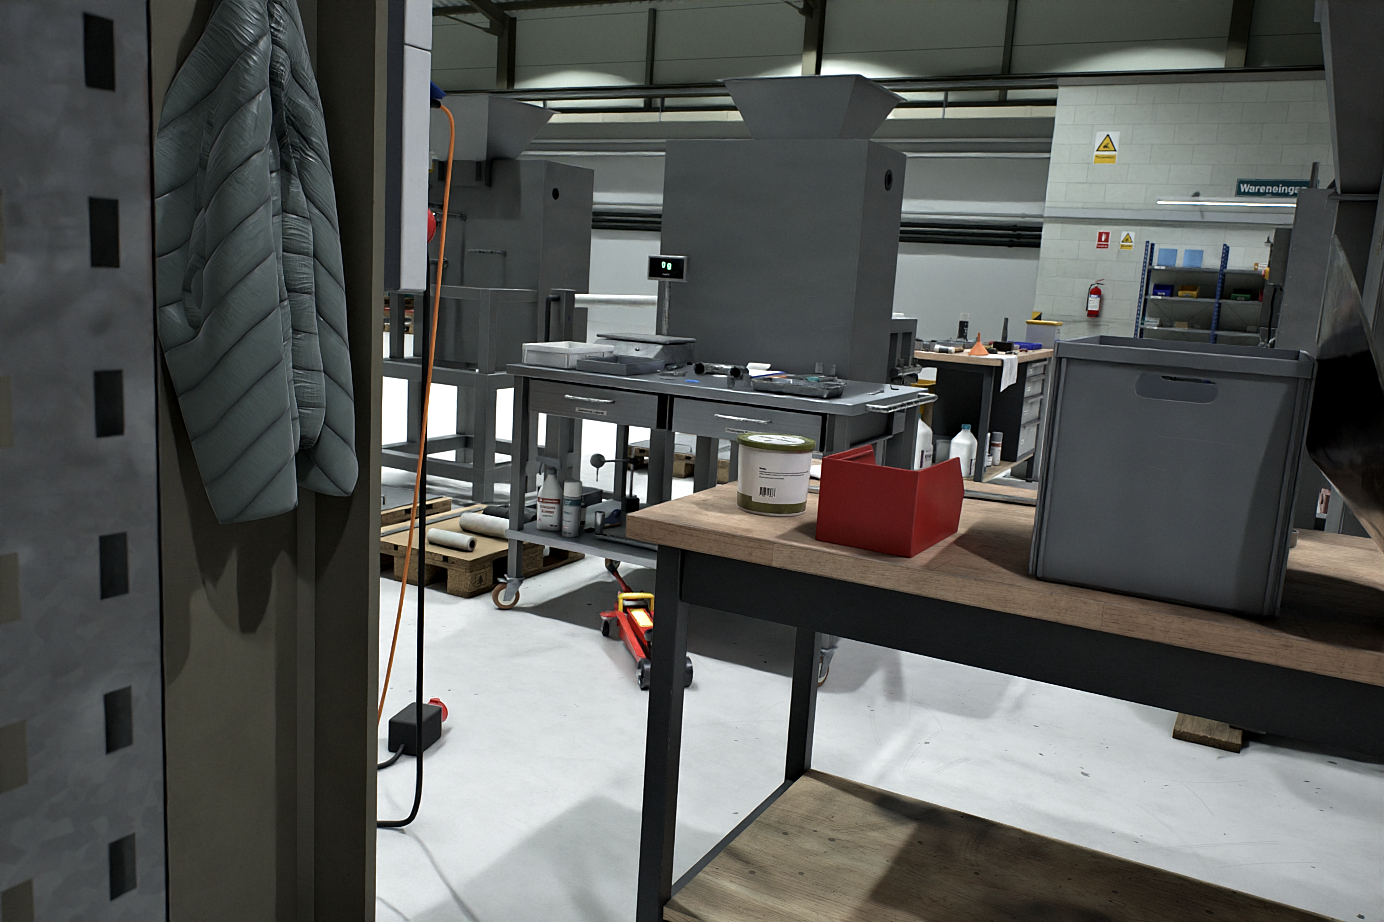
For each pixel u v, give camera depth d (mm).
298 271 1595
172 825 1682
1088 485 1423
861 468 1572
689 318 4477
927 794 2766
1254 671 1360
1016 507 1966
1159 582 1398
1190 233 14029
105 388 526
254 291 1522
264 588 1777
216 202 1506
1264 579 1342
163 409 1572
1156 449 1381
